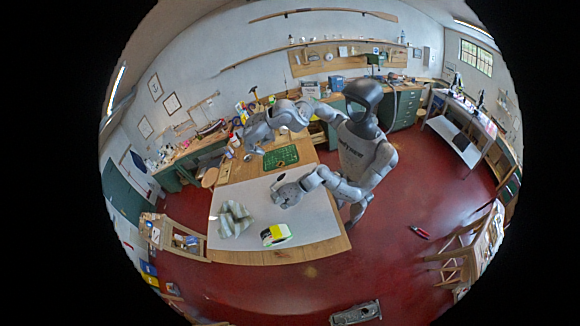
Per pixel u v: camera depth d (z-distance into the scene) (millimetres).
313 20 1040
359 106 1474
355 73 1636
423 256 649
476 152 957
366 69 1612
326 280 773
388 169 382
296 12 919
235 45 1033
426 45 1281
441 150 1498
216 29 787
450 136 1375
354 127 470
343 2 870
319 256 389
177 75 921
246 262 376
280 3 801
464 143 1059
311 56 1325
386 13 933
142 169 1200
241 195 643
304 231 474
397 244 870
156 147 1371
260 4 748
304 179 399
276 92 1605
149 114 954
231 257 386
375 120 1872
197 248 835
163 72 750
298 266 914
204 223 1287
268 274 849
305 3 854
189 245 834
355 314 381
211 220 530
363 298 542
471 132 1241
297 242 441
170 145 1495
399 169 1494
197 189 1775
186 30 568
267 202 597
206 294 444
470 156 980
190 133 1557
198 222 1290
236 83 1363
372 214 1185
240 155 900
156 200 1473
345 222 1191
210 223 515
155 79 710
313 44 1269
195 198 1627
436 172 1280
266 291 690
